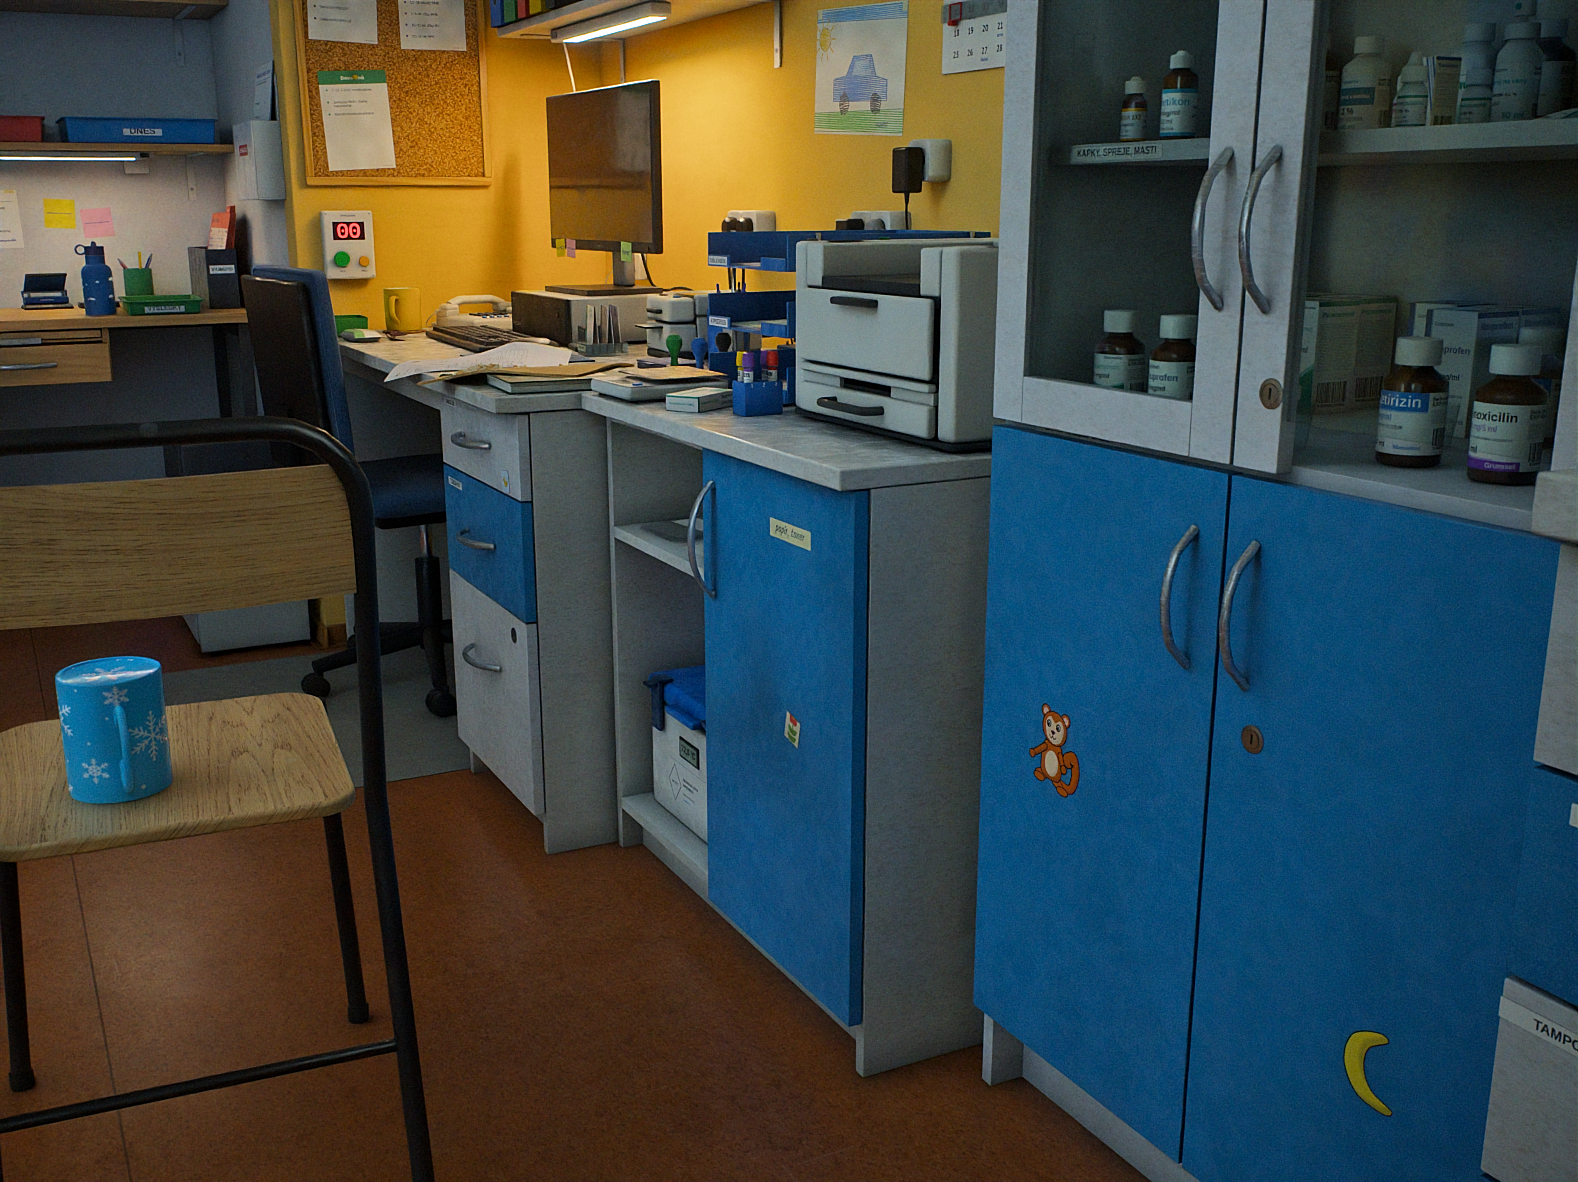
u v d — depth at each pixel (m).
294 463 3.079
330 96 3.354
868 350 1.818
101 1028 1.946
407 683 3.335
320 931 2.203
